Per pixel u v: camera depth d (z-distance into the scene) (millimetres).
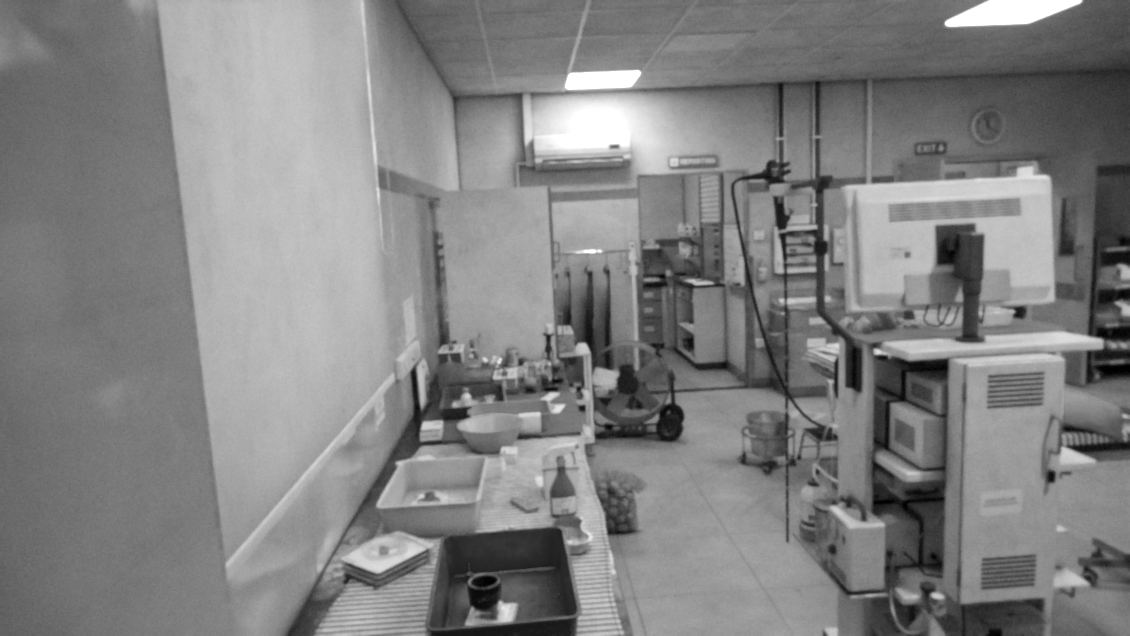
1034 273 2246
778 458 5212
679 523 4201
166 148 390
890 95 6979
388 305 3101
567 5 4050
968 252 2136
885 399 2355
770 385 7307
